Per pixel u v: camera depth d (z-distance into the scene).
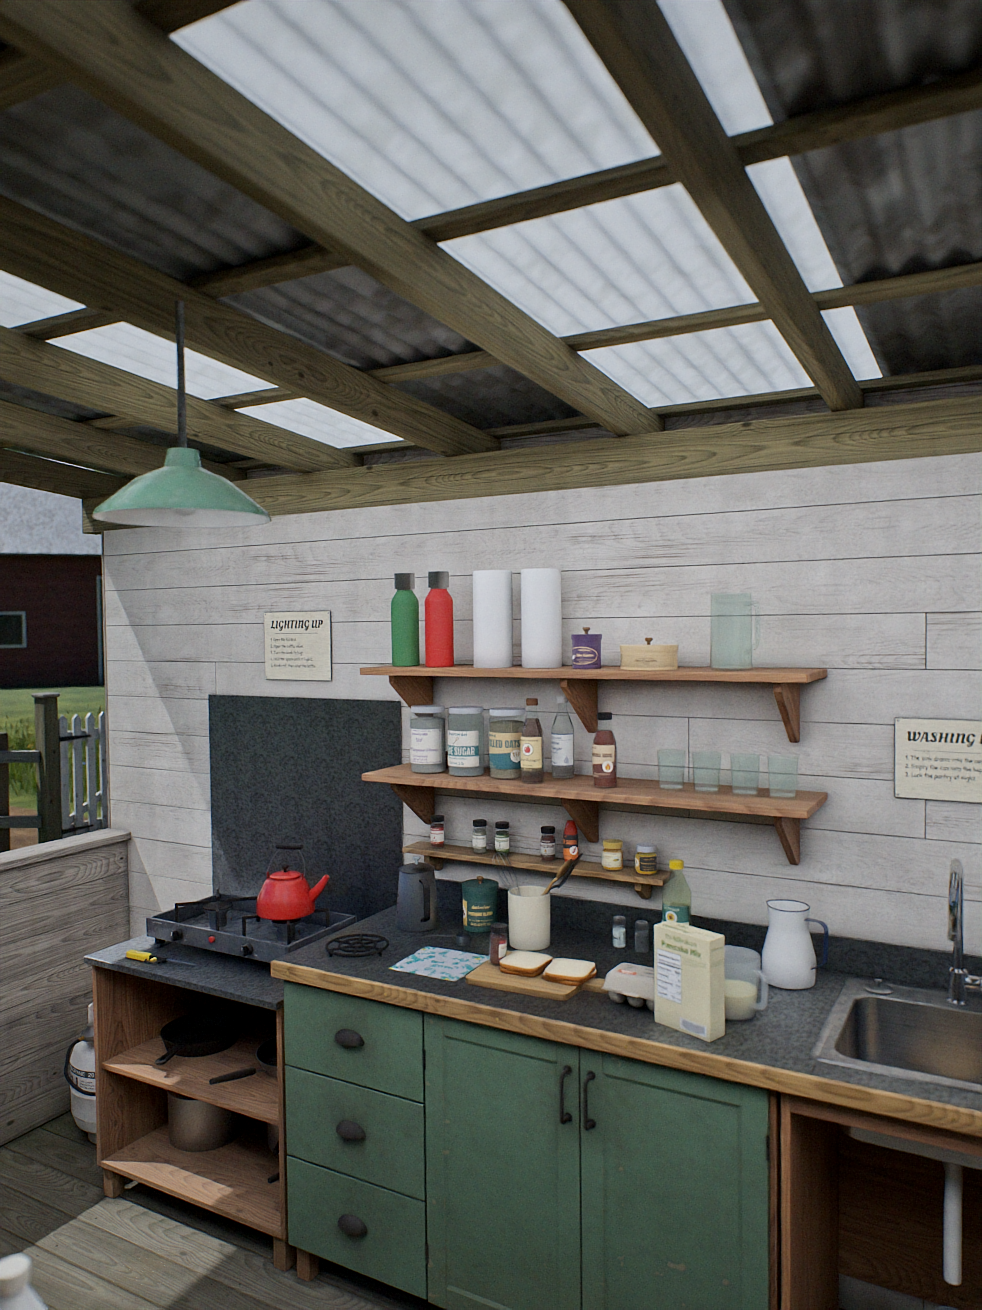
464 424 3.035
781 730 2.499
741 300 2.133
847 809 2.424
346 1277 2.617
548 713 2.833
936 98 1.333
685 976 2.069
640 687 2.688
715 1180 1.994
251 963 2.880
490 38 1.293
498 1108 2.250
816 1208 2.190
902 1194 2.380
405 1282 2.398
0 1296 1.066
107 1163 2.982
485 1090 2.266
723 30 1.268
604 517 2.724
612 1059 2.096
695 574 2.598
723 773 2.579
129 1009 3.089
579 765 2.790
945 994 2.266
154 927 3.033
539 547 2.829
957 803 2.299
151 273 1.942
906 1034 2.229
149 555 3.652
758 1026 2.105
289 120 1.475
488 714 2.935
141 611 3.685
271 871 3.386
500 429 3.168
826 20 1.227
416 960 2.546
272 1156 3.010
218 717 3.488
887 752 2.373
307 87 1.389
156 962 2.868
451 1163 2.322
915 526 2.323
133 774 3.740
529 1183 2.216
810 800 2.331
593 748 2.553
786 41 1.283
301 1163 2.555
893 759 2.366
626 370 2.634
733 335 2.329
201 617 3.527
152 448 3.408
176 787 3.623
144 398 2.652
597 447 2.743
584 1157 2.138
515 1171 2.233
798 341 1.950
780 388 2.718
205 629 3.520
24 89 1.364
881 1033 2.255
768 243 1.658
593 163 1.590
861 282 2.008
